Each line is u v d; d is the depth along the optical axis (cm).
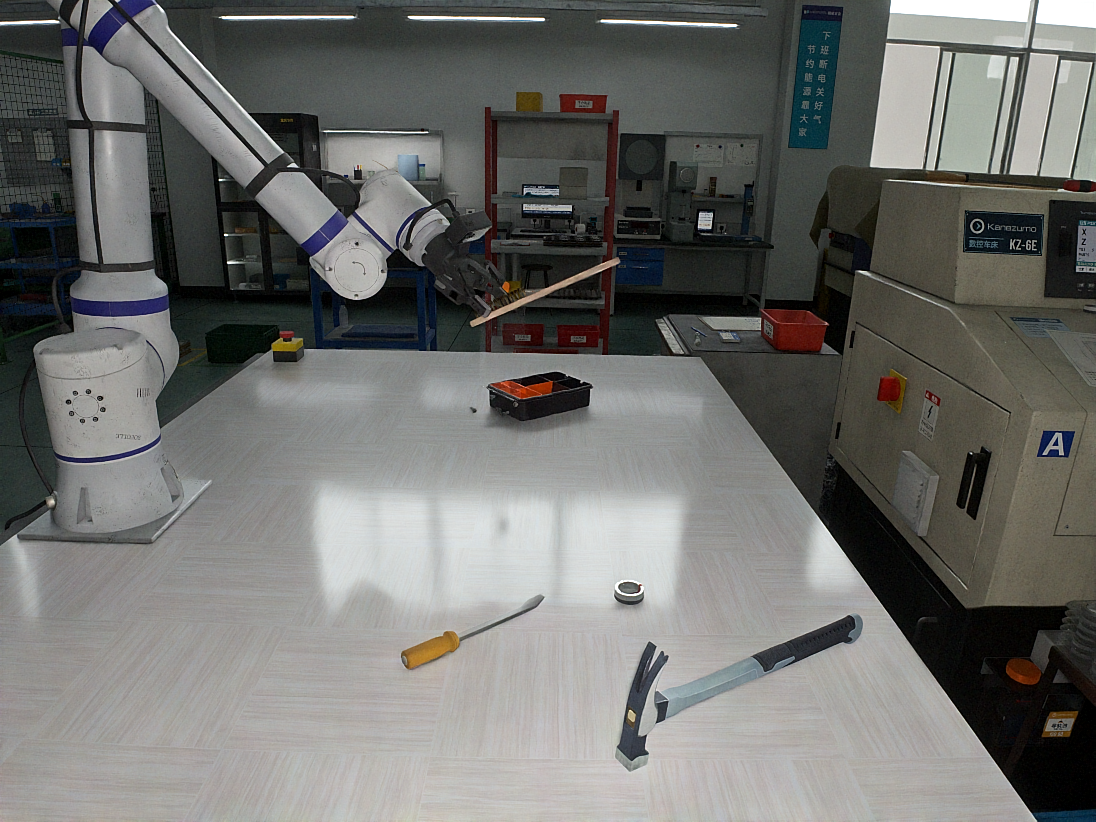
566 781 70.9
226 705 79.2
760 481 139.4
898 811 67.7
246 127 110.8
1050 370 136.4
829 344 536.9
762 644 92.1
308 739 75.1
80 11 98.4
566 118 471.5
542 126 515.1
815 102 686.9
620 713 80.1
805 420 240.4
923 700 82.4
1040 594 137.9
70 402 107.1
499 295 132.7
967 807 68.0
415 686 83.4
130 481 113.8
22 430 119.2
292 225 117.2
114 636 89.7
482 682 84.4
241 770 70.7
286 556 109.4
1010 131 731.8
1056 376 134.8
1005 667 149.0
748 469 144.7
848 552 214.1
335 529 117.7
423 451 149.5
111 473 112.0
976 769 72.6
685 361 220.5
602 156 521.3
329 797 68.2
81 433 108.8
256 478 135.1
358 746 74.4
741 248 689.0
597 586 104.1
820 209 519.2
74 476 111.1
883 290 188.2
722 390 193.7
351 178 739.8
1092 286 159.1
